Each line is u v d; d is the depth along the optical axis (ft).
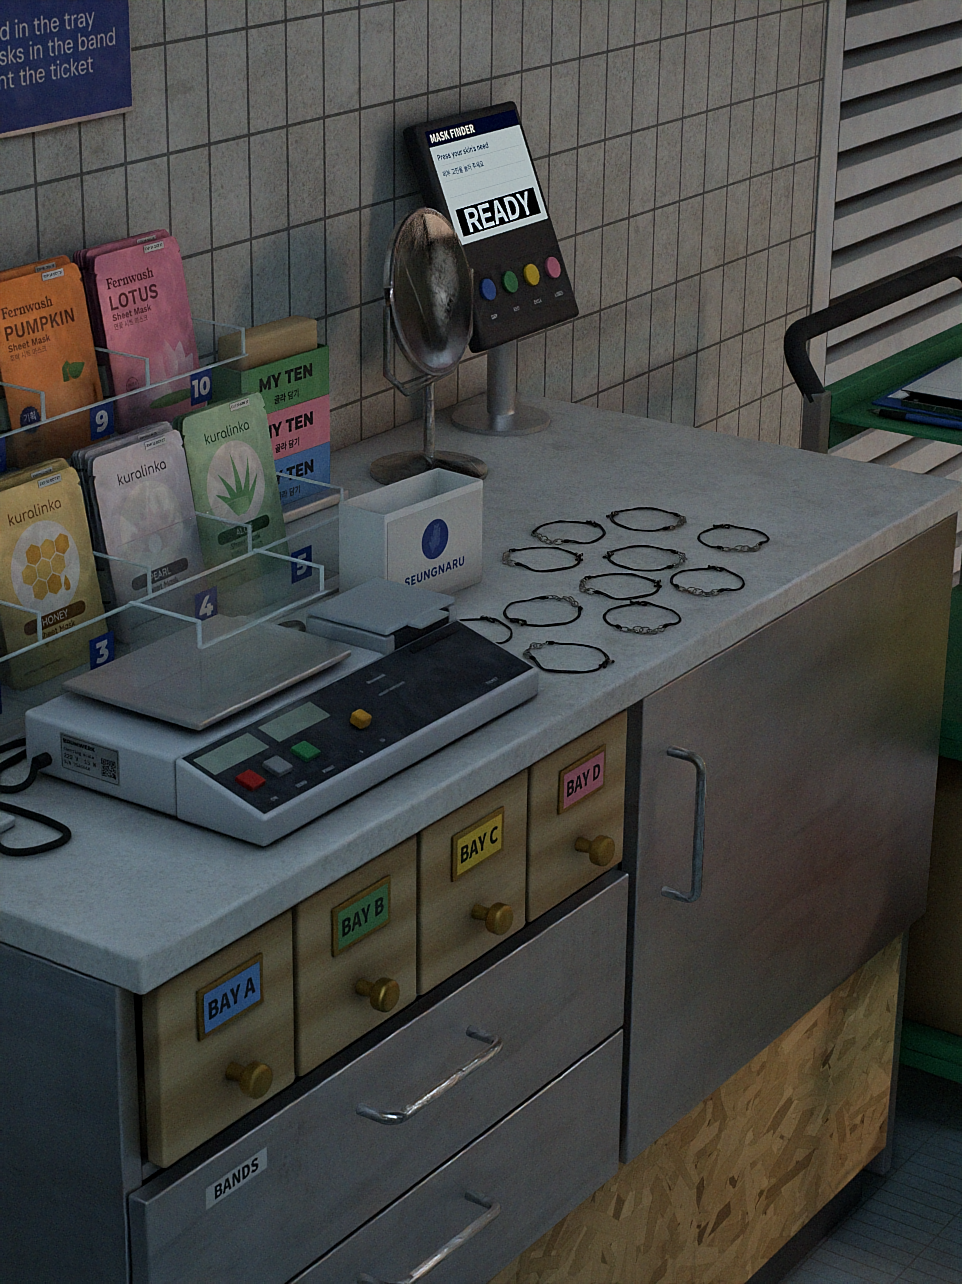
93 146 8.086
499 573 8.269
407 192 9.476
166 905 6.153
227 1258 6.486
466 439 9.578
